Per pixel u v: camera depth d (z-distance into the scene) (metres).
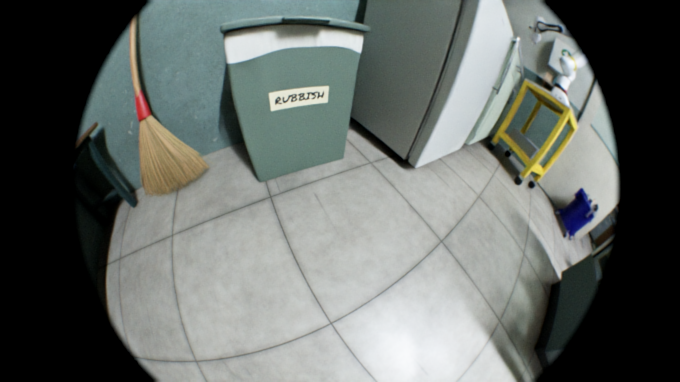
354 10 0.408
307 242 0.394
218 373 0.106
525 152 0.680
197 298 0.224
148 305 0.127
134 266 0.169
